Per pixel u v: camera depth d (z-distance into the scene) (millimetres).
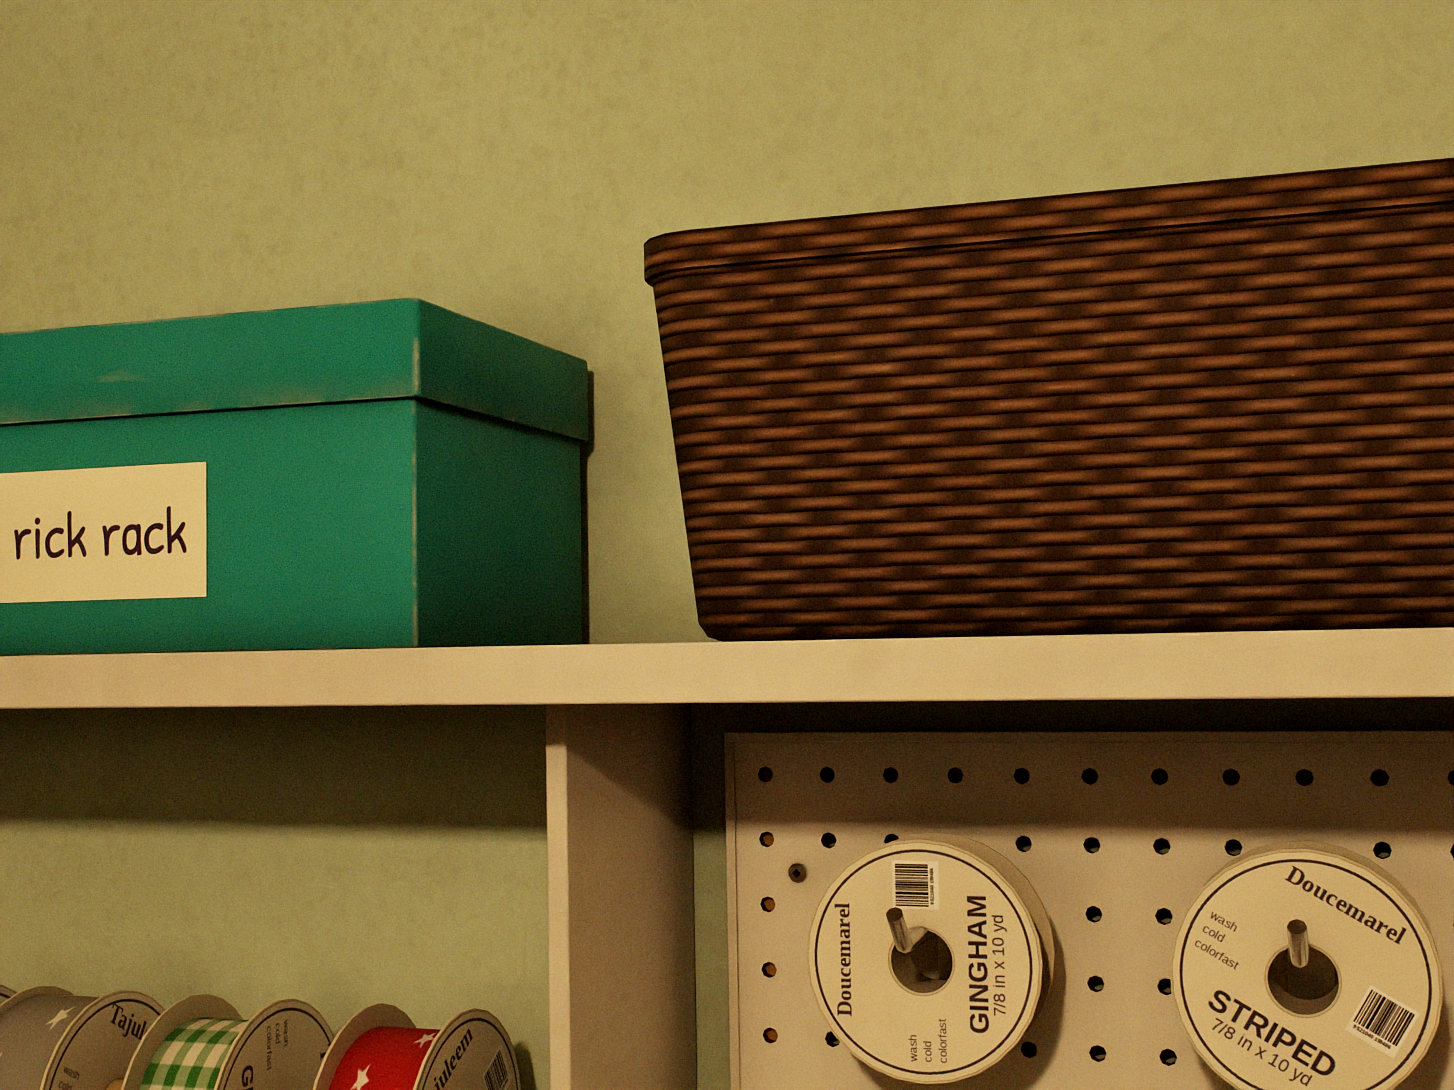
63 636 663
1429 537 520
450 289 797
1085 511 549
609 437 769
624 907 678
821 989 648
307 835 808
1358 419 524
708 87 762
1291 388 529
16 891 859
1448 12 667
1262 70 688
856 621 573
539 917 770
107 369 659
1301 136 682
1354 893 584
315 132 824
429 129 805
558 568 733
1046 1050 682
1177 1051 666
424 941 787
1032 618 556
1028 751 689
